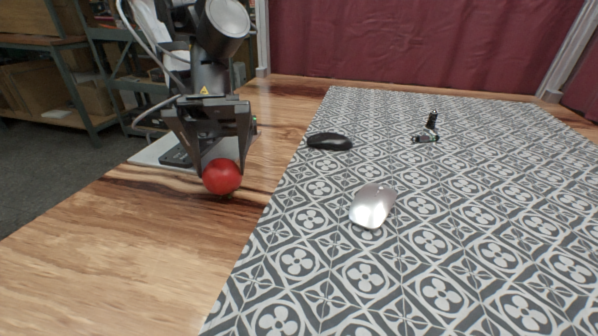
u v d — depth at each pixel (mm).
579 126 730
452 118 758
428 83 1039
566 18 848
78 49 4398
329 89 975
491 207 432
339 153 573
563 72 873
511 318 281
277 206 424
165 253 343
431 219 406
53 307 281
